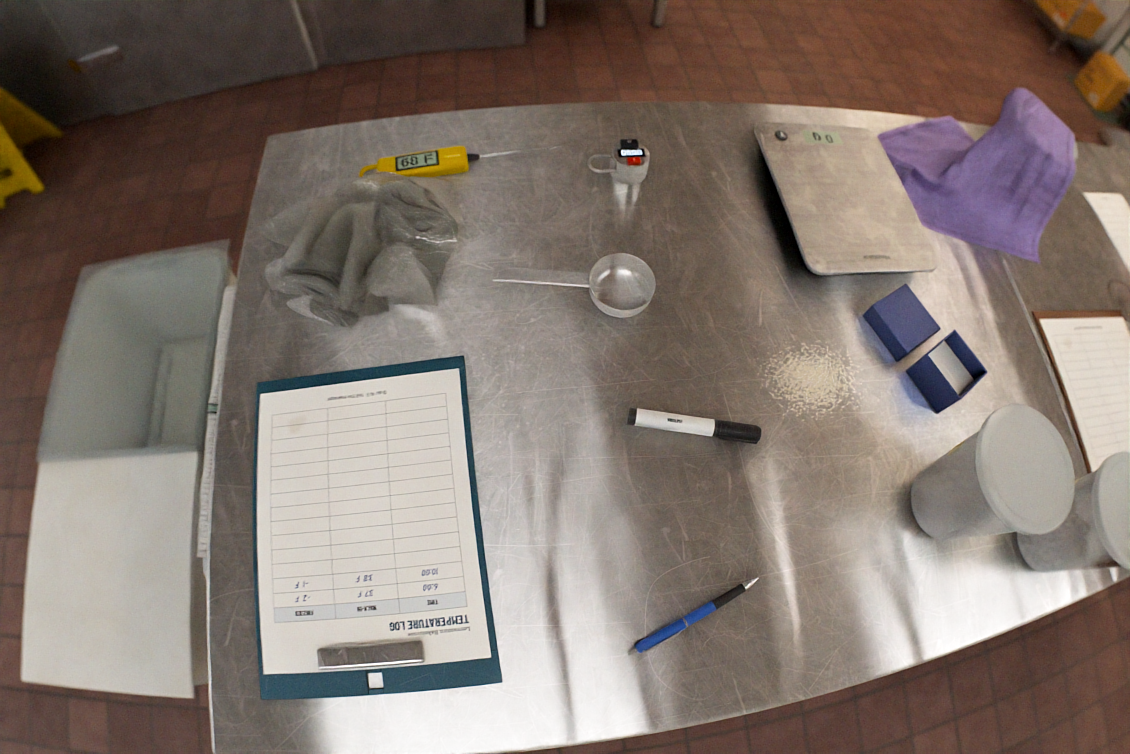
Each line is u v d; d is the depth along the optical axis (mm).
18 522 1259
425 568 499
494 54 2110
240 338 581
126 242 1669
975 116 2238
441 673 463
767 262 663
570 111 745
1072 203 779
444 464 539
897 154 766
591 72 2091
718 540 530
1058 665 1289
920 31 2505
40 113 1807
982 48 2535
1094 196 795
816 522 541
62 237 1668
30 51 1541
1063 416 609
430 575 496
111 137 1878
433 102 1977
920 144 783
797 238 646
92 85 1792
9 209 1715
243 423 544
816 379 604
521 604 496
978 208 726
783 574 519
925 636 497
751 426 560
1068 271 712
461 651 471
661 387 590
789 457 567
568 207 675
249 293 604
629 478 550
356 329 594
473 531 516
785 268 661
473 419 563
